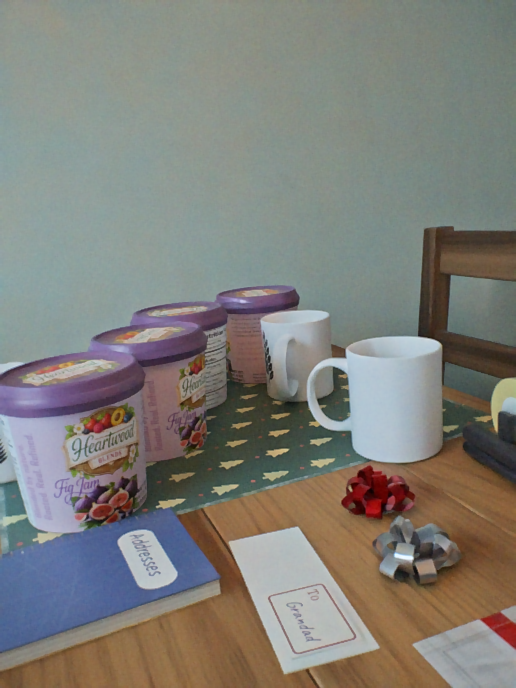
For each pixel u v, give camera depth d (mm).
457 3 1060
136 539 415
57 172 882
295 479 512
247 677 300
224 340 721
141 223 936
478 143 1125
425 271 949
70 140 880
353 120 1030
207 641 328
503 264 812
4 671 318
